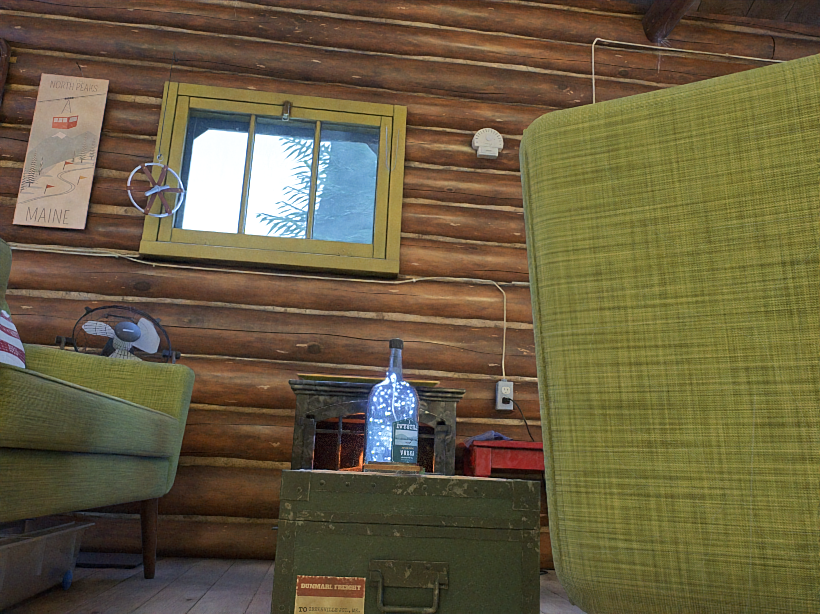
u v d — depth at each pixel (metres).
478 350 2.671
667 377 0.467
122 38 2.800
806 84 0.454
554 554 0.499
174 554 2.382
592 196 0.504
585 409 0.487
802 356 0.435
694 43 3.162
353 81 2.924
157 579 1.917
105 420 1.327
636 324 0.479
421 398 2.221
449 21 3.041
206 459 2.490
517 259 2.785
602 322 0.489
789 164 0.452
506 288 2.771
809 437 0.428
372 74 2.917
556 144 0.520
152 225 2.600
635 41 3.134
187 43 2.832
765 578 0.430
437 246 2.765
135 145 2.703
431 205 2.817
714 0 3.158
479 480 1.096
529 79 2.993
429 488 1.087
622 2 3.159
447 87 2.956
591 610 0.492
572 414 0.491
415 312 2.709
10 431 0.957
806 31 3.273
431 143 2.857
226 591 1.784
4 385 0.941
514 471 2.613
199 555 2.392
